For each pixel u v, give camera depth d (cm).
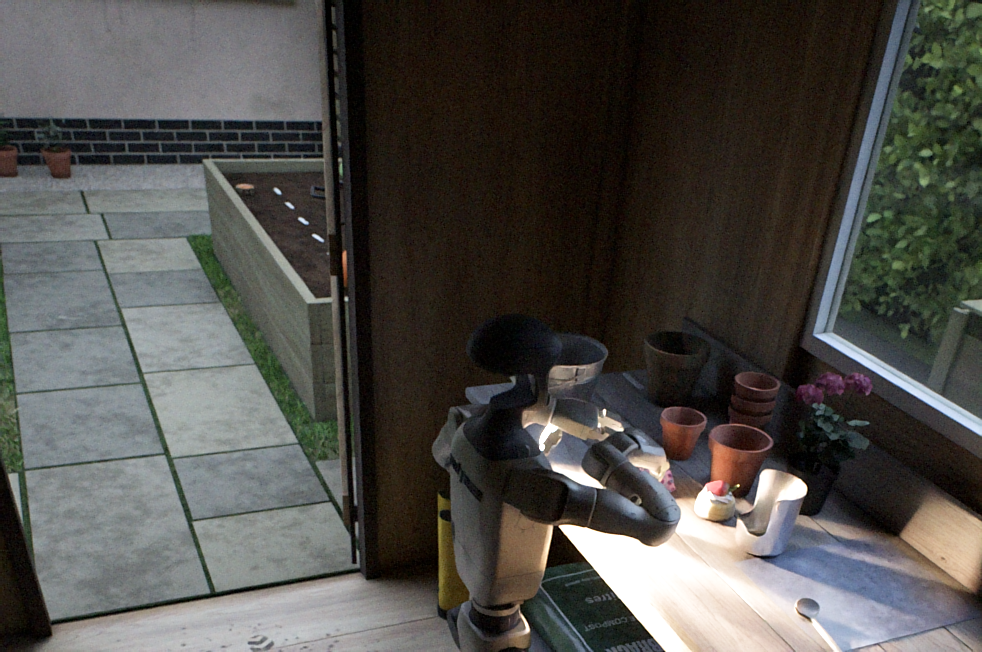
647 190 263.4
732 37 220.3
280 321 426.7
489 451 151.7
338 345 315.0
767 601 173.5
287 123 723.8
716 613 169.2
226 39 677.5
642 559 180.8
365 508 301.2
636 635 245.5
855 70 184.4
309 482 364.2
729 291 240.1
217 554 321.6
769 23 208.8
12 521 257.2
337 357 314.3
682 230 252.6
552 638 250.4
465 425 159.0
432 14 232.6
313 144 739.7
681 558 182.3
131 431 382.9
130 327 464.4
